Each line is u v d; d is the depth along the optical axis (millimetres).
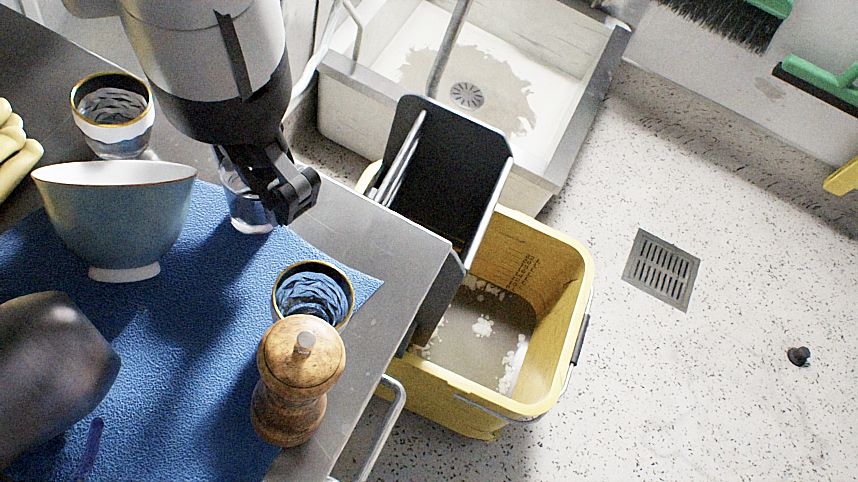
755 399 1644
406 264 559
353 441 1383
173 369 475
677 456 1526
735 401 1629
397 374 1201
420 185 1226
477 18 1947
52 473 427
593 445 1494
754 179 2008
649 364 1626
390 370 1198
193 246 524
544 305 1410
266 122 386
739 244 1875
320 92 1614
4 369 372
